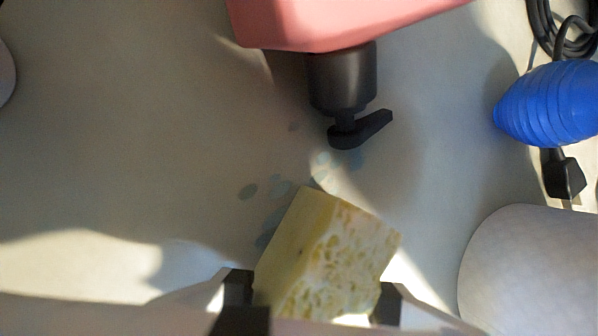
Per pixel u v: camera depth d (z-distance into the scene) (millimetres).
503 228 161
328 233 78
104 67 106
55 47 101
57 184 103
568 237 133
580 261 121
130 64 108
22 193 100
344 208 81
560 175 182
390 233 86
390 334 51
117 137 108
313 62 97
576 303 114
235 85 122
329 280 78
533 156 188
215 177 121
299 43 62
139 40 109
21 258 101
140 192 112
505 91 163
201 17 116
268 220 129
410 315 81
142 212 113
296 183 133
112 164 108
